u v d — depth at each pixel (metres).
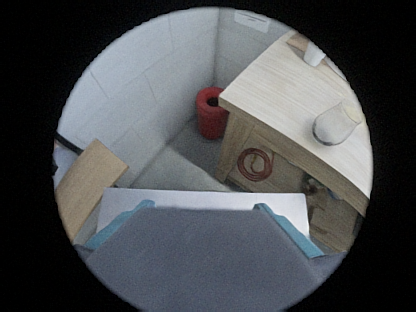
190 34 0.718
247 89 0.374
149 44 0.566
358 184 0.299
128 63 0.546
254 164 1.081
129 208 0.359
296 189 1.032
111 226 0.075
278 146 0.424
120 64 0.518
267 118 0.344
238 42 0.872
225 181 1.170
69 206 0.447
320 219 0.920
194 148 1.255
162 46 0.631
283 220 0.091
